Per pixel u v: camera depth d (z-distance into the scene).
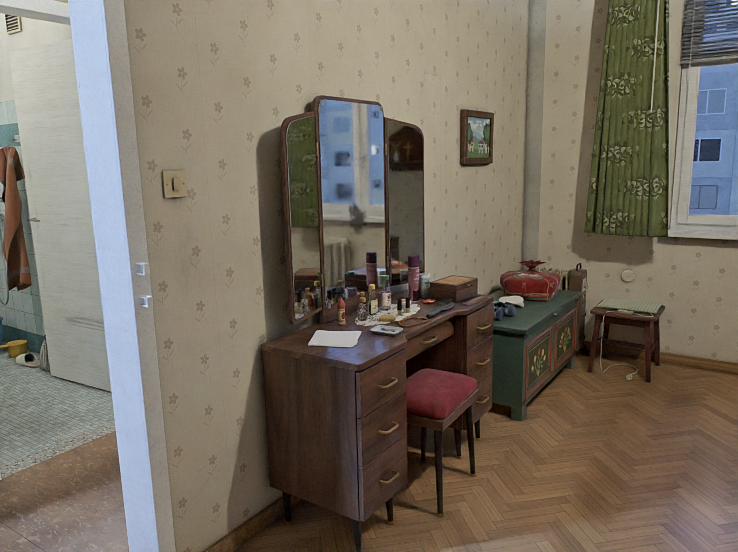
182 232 1.820
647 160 3.524
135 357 1.730
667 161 3.493
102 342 3.555
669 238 3.760
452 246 3.371
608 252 3.983
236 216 1.998
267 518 2.244
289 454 2.139
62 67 3.293
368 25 2.518
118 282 1.714
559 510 2.309
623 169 3.611
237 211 1.999
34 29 3.696
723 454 2.707
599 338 3.878
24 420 3.238
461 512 2.311
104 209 1.691
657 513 2.276
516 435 2.937
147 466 1.793
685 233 3.632
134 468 1.837
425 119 2.988
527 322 3.111
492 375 3.136
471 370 2.625
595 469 2.603
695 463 2.635
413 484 2.517
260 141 2.058
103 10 1.541
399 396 2.115
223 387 2.019
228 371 2.031
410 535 2.178
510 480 2.531
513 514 2.290
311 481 2.098
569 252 4.130
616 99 3.571
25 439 3.012
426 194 3.067
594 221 3.827
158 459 1.808
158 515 1.827
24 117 3.552
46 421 3.219
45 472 2.683
